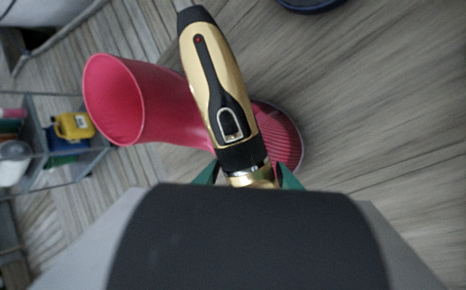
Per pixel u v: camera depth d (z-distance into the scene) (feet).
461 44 0.647
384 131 0.775
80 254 0.217
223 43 0.532
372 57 0.770
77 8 9.099
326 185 0.906
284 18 0.925
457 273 0.709
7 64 12.761
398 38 0.725
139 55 6.136
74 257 0.214
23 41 13.890
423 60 0.697
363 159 0.821
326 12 0.835
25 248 16.132
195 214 0.168
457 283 0.712
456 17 0.646
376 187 0.808
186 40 0.523
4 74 14.029
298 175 0.968
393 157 0.769
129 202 0.300
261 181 0.599
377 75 0.768
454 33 0.652
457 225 0.696
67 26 8.010
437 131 0.698
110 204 8.071
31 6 8.393
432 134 0.705
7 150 5.560
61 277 0.193
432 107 0.698
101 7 6.969
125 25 6.340
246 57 1.045
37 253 14.437
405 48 0.718
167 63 1.352
